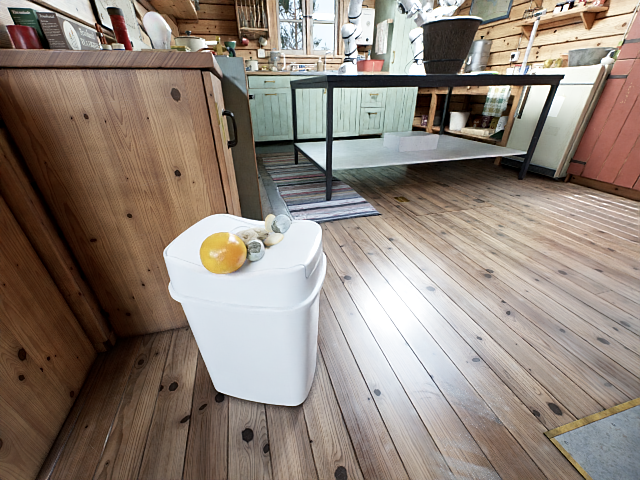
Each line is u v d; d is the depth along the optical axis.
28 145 0.612
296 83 2.373
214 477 0.586
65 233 0.717
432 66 1.911
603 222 1.646
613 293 1.086
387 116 3.637
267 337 0.572
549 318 0.973
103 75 0.588
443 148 2.523
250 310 0.517
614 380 0.766
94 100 0.604
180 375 0.796
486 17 3.384
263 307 0.519
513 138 2.607
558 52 2.709
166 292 0.876
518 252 1.362
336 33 3.577
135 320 0.896
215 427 0.672
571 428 0.657
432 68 1.920
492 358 0.833
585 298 1.062
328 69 3.706
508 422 0.674
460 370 0.799
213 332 0.598
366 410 0.703
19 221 0.637
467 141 2.831
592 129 2.084
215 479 0.582
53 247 0.684
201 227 0.640
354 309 1.025
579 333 0.913
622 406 0.700
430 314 0.998
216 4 3.118
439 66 1.884
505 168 2.756
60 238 0.734
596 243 1.430
